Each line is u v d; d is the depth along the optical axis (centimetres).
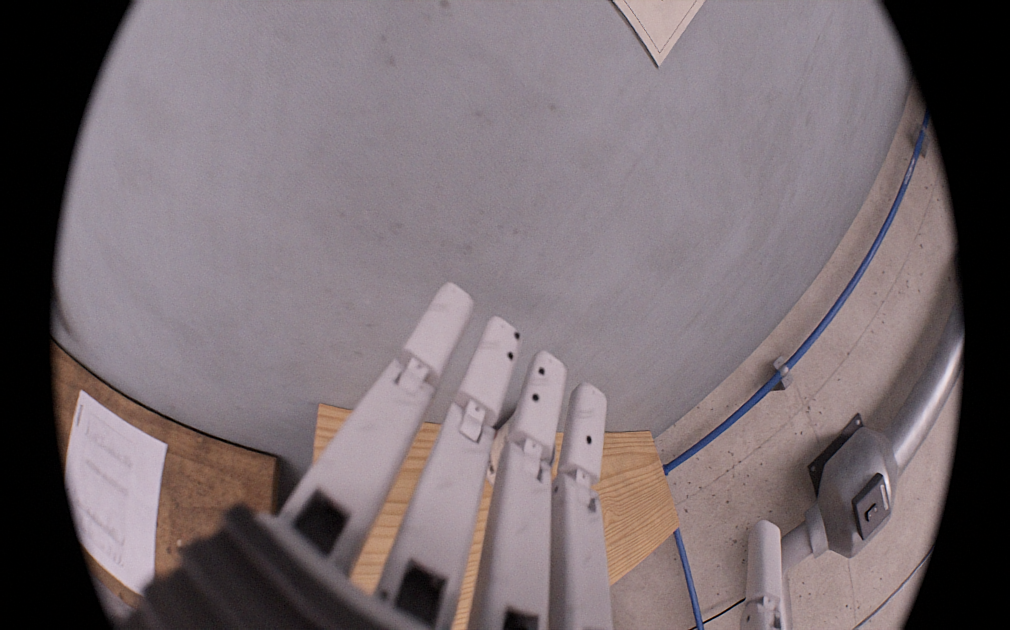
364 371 24.3
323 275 16.4
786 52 8.7
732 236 23.3
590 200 17.8
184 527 14.4
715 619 46.3
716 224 21.6
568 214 18.3
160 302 10.4
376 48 9.0
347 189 13.3
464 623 22.5
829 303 36.5
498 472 7.4
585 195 17.5
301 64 7.9
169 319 11.8
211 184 8.8
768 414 50.4
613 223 19.6
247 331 16.8
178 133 5.5
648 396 48.8
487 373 8.2
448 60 10.4
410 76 10.5
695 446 62.5
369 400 5.7
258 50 6.2
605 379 37.7
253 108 7.9
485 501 32.3
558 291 23.3
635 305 27.4
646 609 66.3
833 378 34.0
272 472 29.2
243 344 17.4
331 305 18.2
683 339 36.5
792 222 23.7
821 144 14.4
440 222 16.5
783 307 44.0
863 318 26.0
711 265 25.9
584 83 12.3
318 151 11.2
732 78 11.6
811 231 26.2
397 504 25.8
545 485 6.9
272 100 8.3
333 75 9.0
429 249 17.6
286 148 10.3
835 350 34.1
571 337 28.5
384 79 10.1
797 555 26.7
